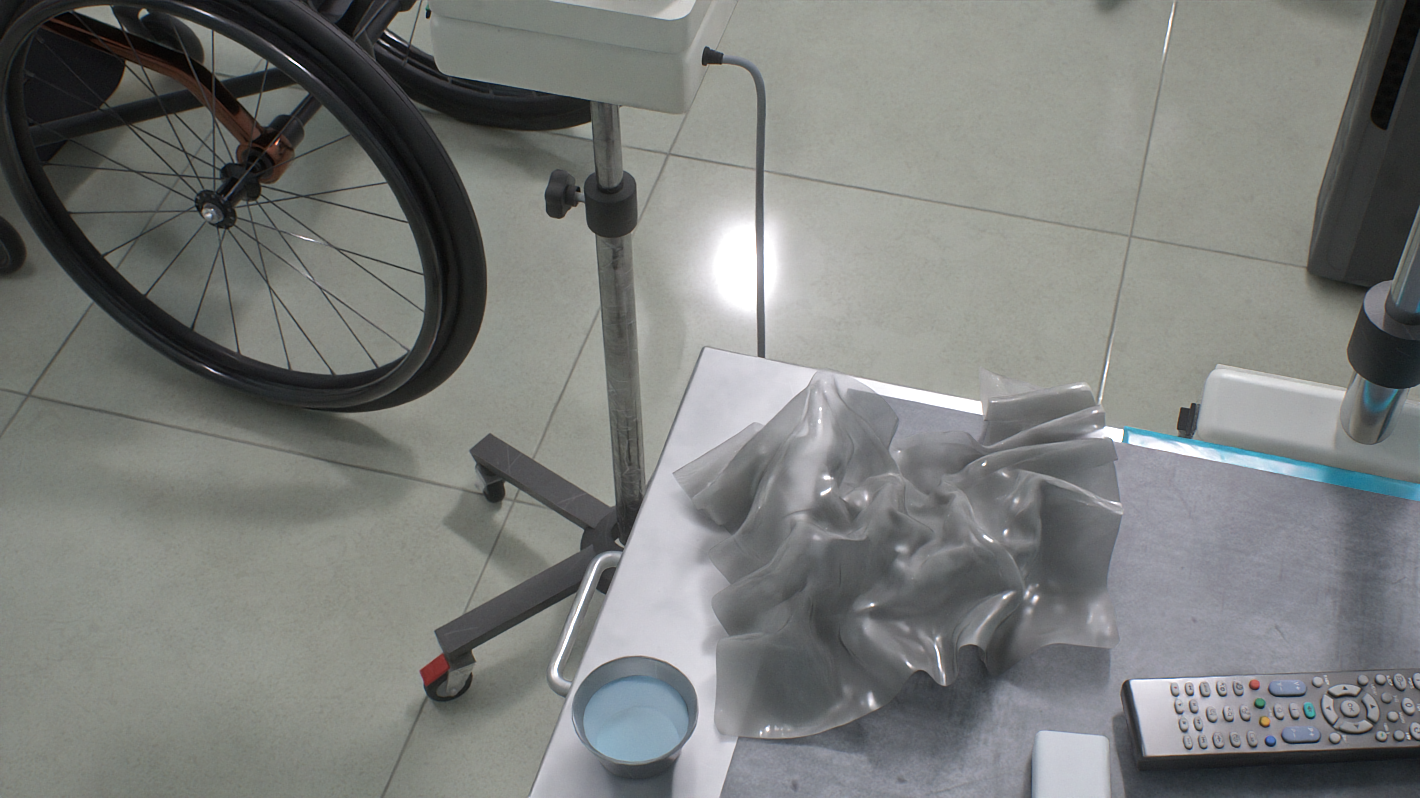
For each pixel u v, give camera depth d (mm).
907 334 2279
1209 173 2462
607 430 2185
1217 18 2677
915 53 2635
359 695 1952
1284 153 2486
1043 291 2324
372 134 1820
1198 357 2248
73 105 2470
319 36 1788
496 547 2076
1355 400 1109
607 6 1348
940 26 2674
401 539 2085
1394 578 1044
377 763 1899
